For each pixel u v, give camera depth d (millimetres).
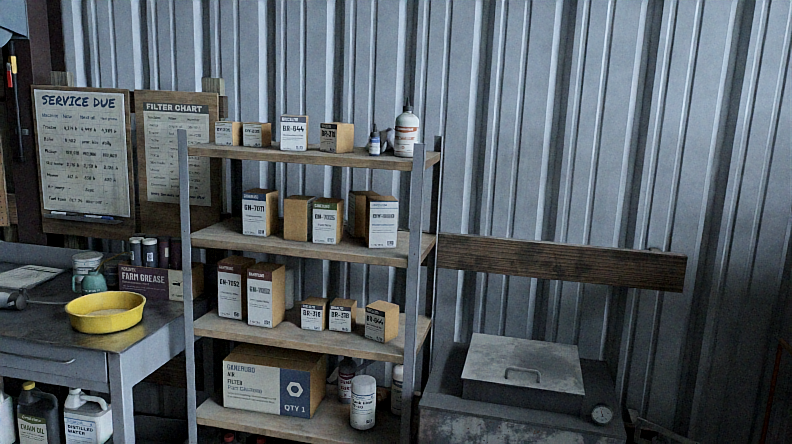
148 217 2598
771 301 2306
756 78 2173
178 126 2481
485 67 2400
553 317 2509
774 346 2366
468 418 1842
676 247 2344
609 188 2356
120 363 1977
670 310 2396
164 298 2399
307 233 2130
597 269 2230
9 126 2678
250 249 2076
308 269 2712
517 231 2469
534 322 2562
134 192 2600
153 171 2548
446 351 2266
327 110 2554
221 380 2694
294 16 2499
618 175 2339
